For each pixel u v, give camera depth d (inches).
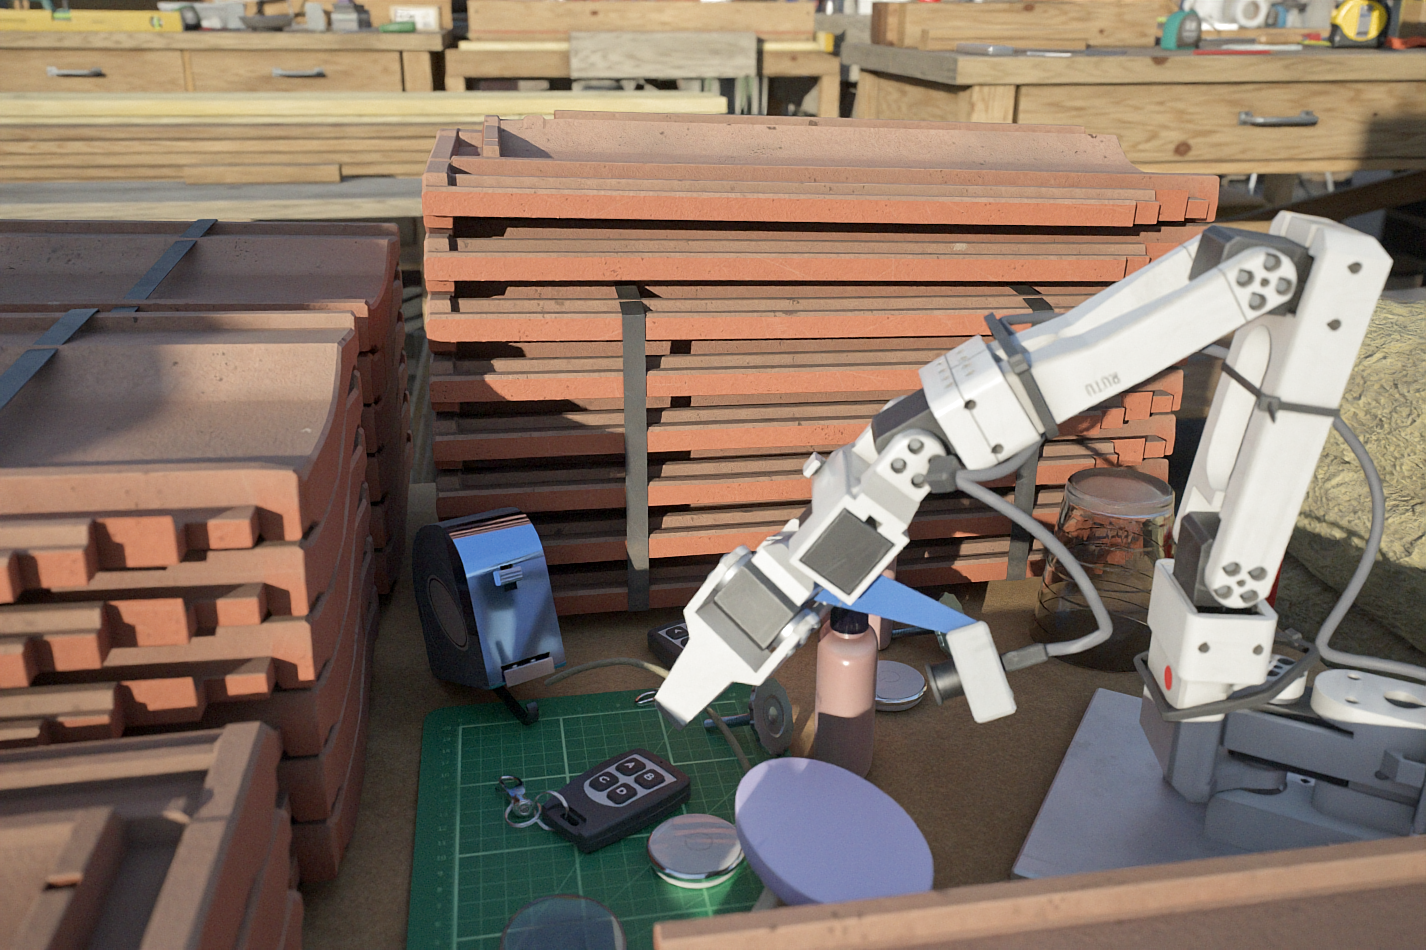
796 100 156.13
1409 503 33.19
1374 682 19.64
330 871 19.19
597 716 24.44
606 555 27.18
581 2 134.41
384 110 88.91
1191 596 19.09
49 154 81.24
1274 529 18.00
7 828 13.02
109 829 12.82
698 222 26.90
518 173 25.84
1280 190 162.65
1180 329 17.04
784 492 27.37
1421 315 36.19
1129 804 21.35
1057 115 78.31
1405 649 33.75
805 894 16.34
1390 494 33.83
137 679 17.07
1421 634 32.59
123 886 12.65
